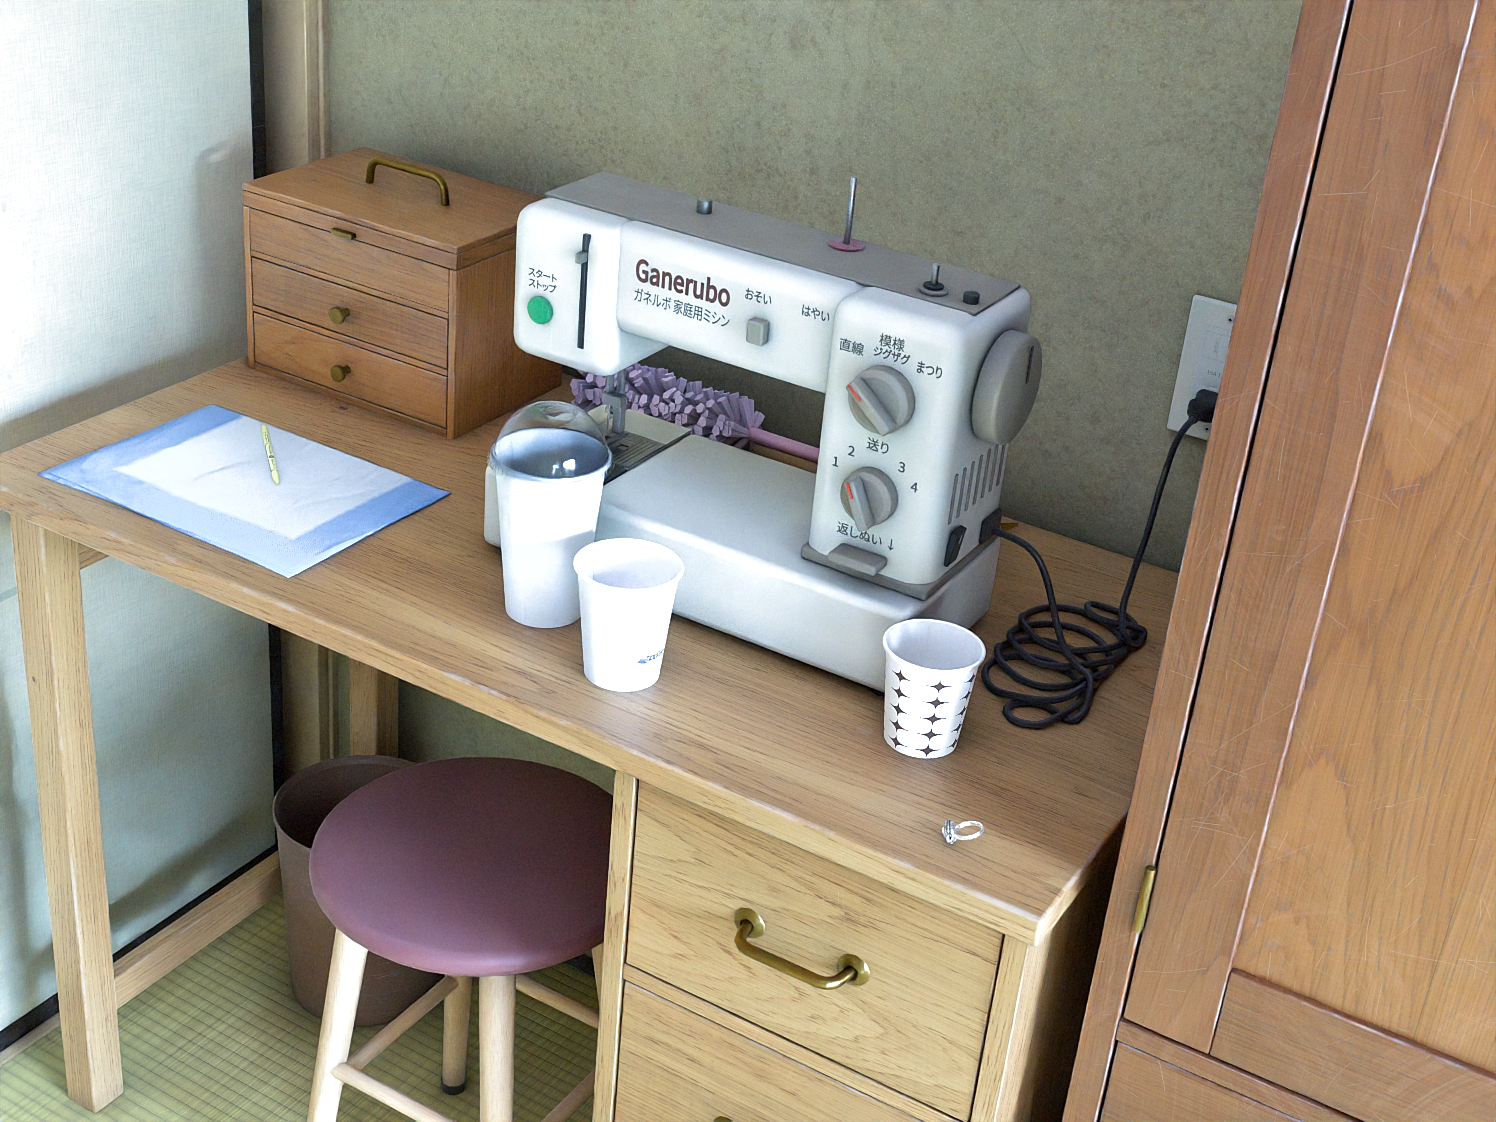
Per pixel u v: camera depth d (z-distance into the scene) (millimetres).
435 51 1916
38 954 2073
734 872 1401
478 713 2230
